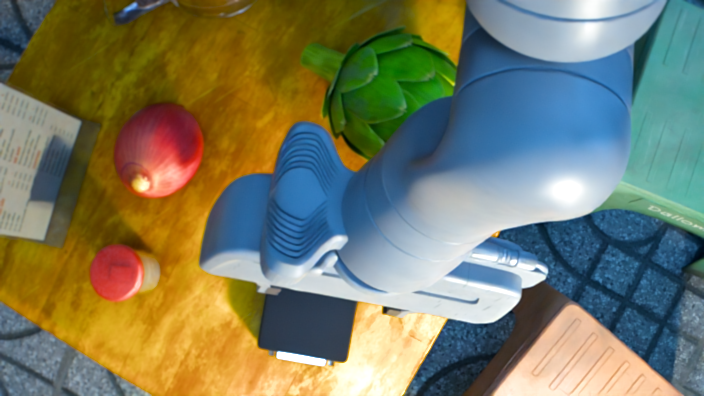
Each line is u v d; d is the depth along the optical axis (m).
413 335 0.683
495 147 0.298
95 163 0.610
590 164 0.301
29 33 1.002
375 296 0.499
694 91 0.926
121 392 1.106
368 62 0.561
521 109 0.292
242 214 0.456
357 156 0.655
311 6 0.629
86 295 0.624
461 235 0.395
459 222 0.376
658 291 1.242
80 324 0.626
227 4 0.586
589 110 0.296
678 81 0.921
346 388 0.678
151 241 0.630
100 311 0.628
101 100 0.603
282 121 0.638
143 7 0.582
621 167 0.315
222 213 0.465
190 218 0.634
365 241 0.432
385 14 0.642
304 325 0.647
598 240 1.214
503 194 0.314
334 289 0.530
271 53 0.628
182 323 0.644
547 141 0.293
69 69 0.593
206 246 0.480
